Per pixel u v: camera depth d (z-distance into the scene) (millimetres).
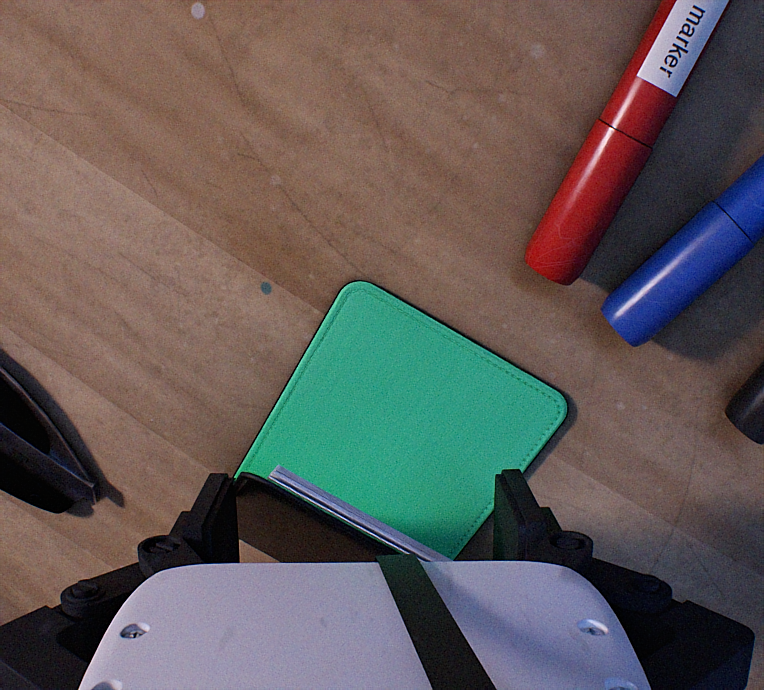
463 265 253
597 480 271
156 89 252
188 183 262
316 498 198
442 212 249
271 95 246
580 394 261
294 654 121
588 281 247
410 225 252
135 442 304
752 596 276
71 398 303
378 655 120
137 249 274
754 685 291
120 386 296
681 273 222
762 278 235
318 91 243
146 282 278
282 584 149
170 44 246
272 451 289
